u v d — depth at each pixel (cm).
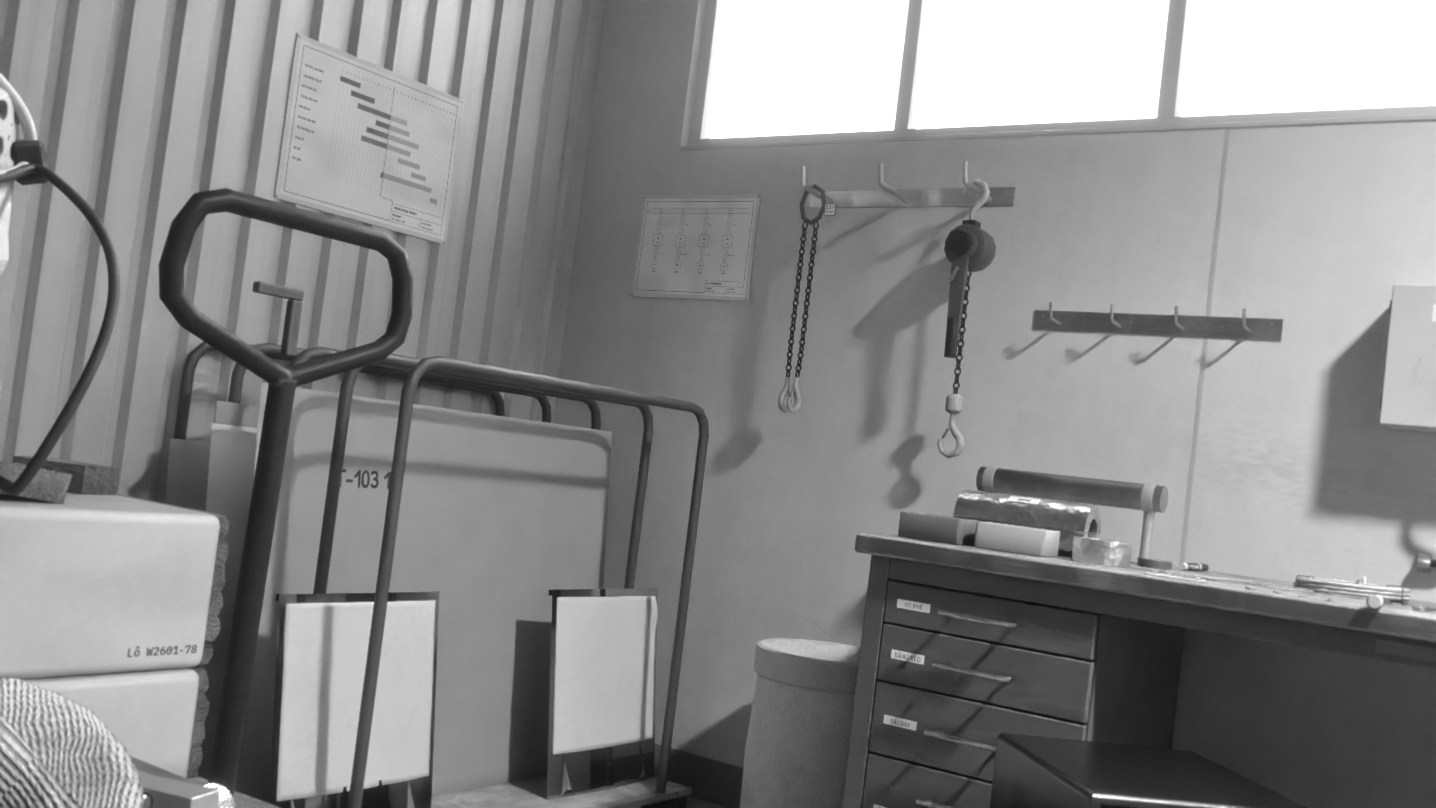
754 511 379.2
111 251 34.7
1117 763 216.2
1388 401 278.1
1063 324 333.1
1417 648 220.9
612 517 407.8
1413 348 276.5
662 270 406.2
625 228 416.7
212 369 324.7
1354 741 287.1
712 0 411.0
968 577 266.8
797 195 382.0
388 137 361.0
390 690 290.6
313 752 273.3
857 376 365.0
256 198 158.3
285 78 333.0
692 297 398.8
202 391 320.5
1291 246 304.9
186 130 311.7
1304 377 300.4
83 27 289.4
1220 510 307.7
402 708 293.4
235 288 327.3
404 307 178.6
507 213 401.3
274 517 164.6
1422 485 284.8
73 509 234.1
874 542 276.4
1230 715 301.9
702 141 407.6
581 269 425.2
